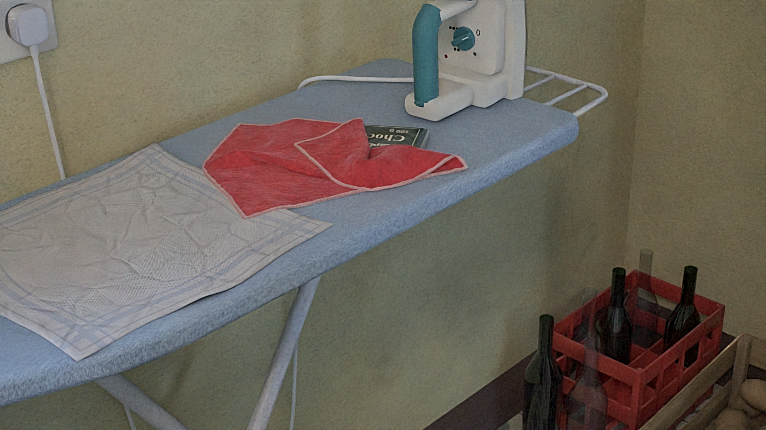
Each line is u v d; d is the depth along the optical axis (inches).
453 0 50.98
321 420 69.03
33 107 47.49
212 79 54.19
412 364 74.28
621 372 78.08
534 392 87.79
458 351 77.87
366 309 68.78
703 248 85.63
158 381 57.92
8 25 45.29
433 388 77.06
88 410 55.07
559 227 82.52
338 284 66.06
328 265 41.82
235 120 52.66
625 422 79.56
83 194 46.09
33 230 43.43
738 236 82.92
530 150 49.36
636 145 86.71
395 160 46.05
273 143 48.92
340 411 70.16
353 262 66.43
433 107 51.13
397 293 70.57
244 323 61.27
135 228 43.32
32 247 42.20
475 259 75.77
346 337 68.22
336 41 59.53
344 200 44.95
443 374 77.41
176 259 40.88
